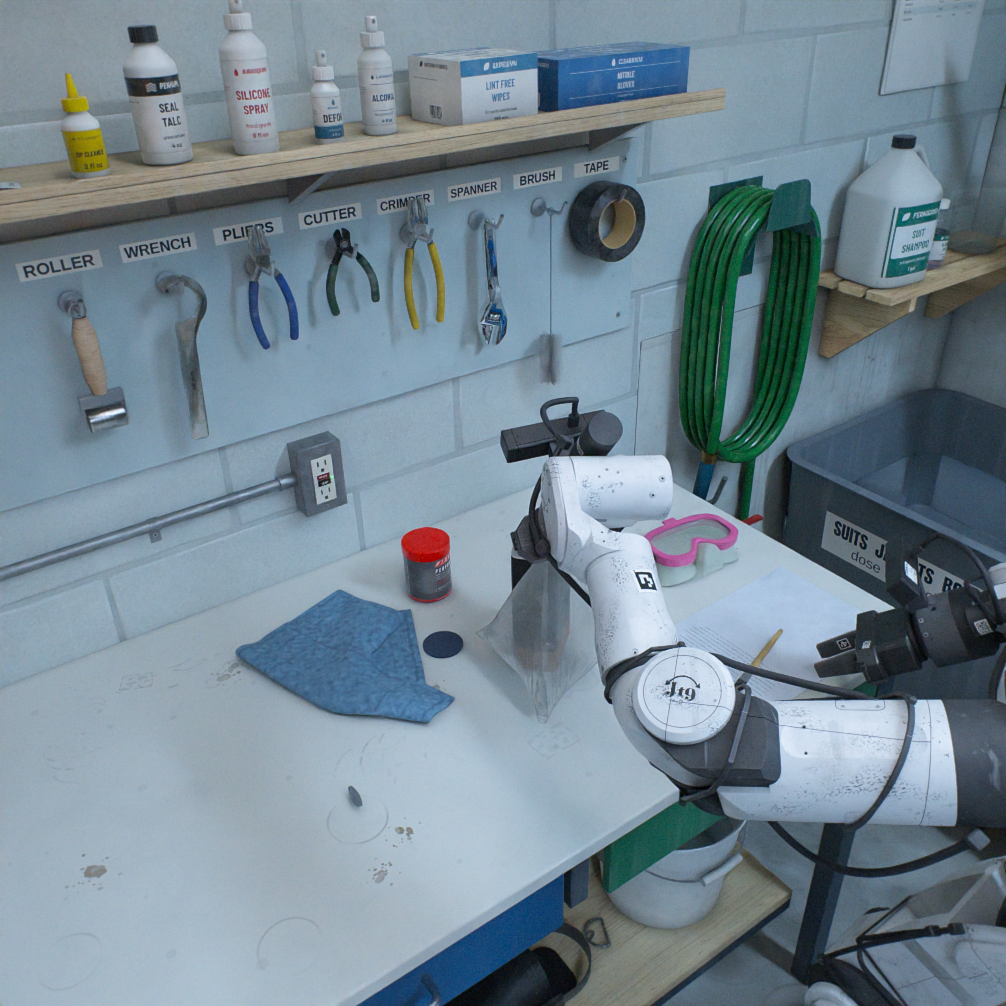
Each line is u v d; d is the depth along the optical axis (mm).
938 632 1119
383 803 1123
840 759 667
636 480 892
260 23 1155
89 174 990
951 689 1977
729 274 1664
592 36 1433
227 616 1445
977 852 2097
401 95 1298
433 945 967
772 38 1648
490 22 1328
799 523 2177
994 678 837
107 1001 920
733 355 1948
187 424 1302
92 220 1138
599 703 1259
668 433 1933
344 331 1382
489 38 1338
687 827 1265
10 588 1271
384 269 1377
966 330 2365
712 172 1698
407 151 1120
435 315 1462
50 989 932
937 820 661
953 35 1915
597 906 1757
